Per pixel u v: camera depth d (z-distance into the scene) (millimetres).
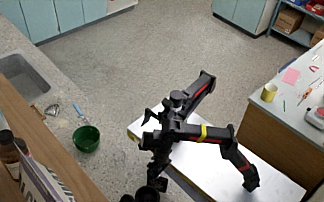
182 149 1519
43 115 1505
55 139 751
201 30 3795
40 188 450
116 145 1435
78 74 3084
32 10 2991
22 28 3027
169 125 1047
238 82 3163
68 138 1444
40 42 3344
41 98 1608
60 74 1749
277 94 1901
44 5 3049
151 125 1612
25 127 770
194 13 4069
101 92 2929
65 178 680
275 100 1862
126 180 1313
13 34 1983
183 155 1494
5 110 804
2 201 634
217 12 3885
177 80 3121
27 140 743
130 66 3225
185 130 1054
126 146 1435
